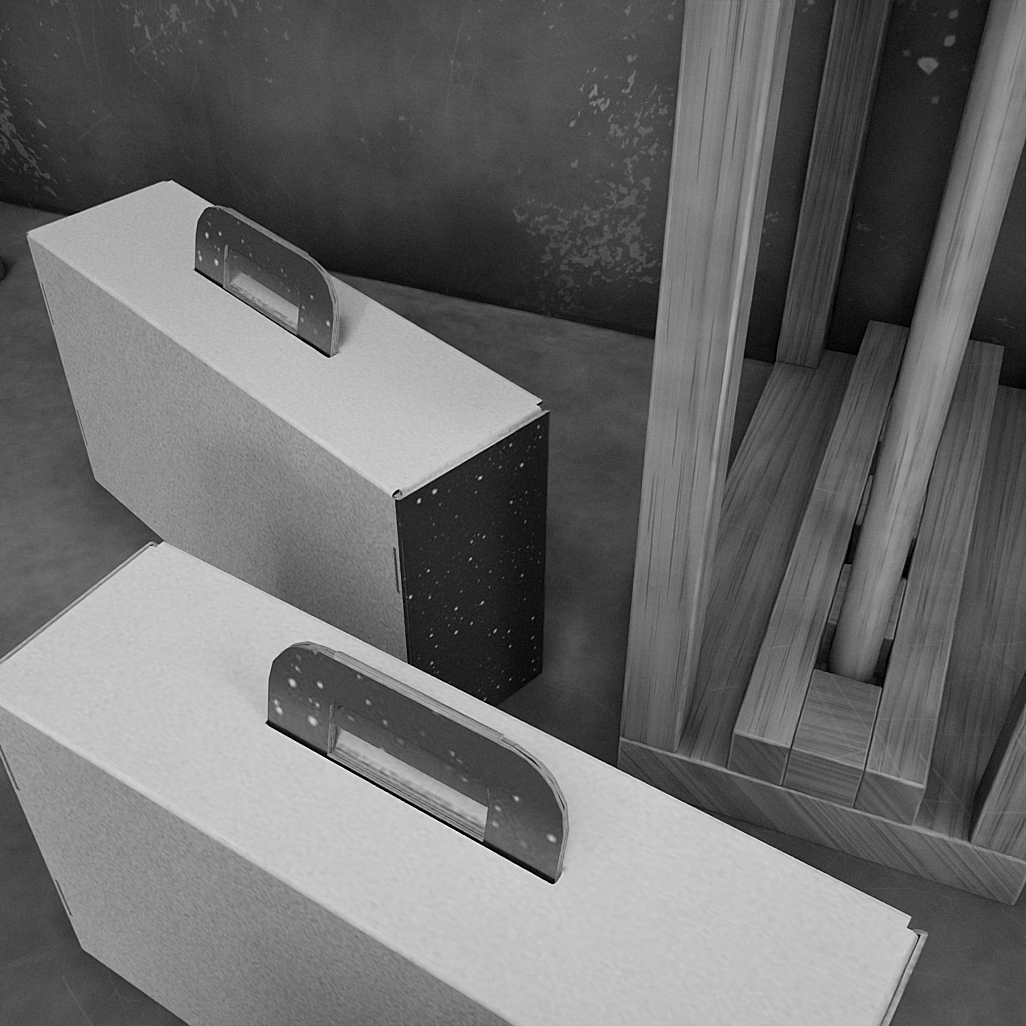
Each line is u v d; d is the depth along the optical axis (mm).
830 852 622
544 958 377
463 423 579
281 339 632
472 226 970
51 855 524
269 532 661
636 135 872
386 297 1014
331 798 421
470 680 657
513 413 585
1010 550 733
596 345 961
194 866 436
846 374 868
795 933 383
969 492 726
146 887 478
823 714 602
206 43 957
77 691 457
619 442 870
